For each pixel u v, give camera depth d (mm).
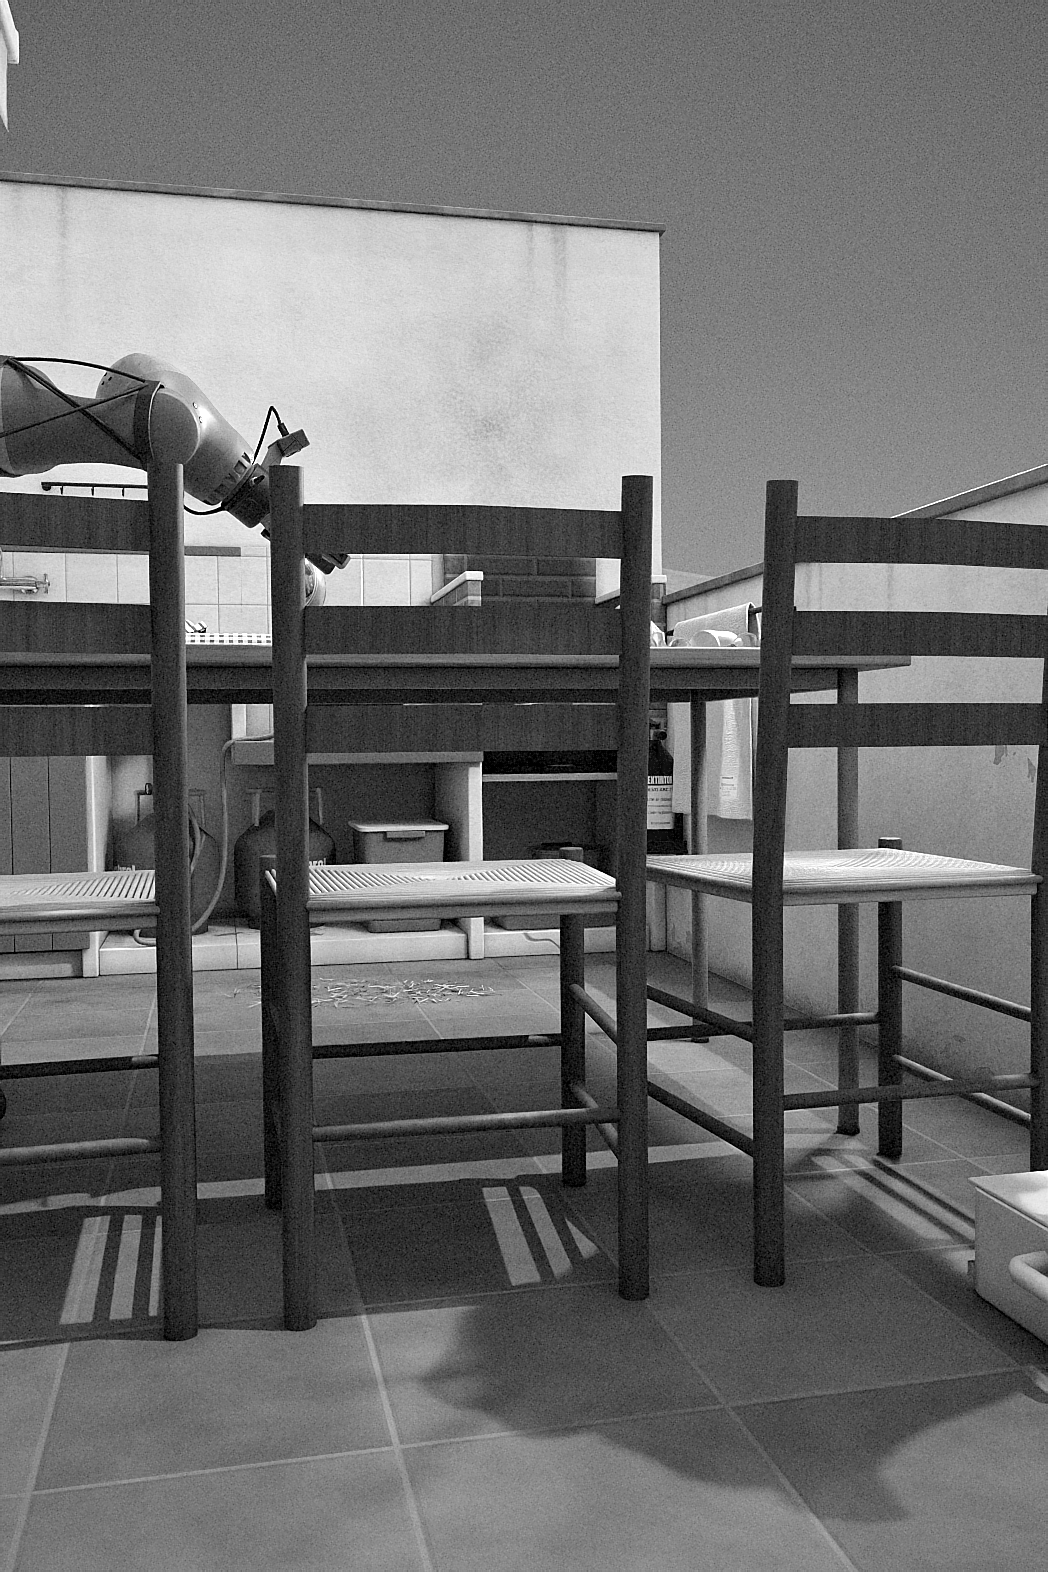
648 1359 1322
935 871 1594
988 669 2262
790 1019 1925
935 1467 1120
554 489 4438
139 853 3778
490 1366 1311
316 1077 2468
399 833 3826
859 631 1472
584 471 4458
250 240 4196
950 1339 1359
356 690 2545
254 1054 2659
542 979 3475
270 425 4228
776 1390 1256
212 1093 2361
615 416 4475
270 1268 1564
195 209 4156
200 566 4184
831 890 1505
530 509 1376
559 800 4477
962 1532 1028
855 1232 1659
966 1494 1080
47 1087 2415
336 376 4268
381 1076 2470
